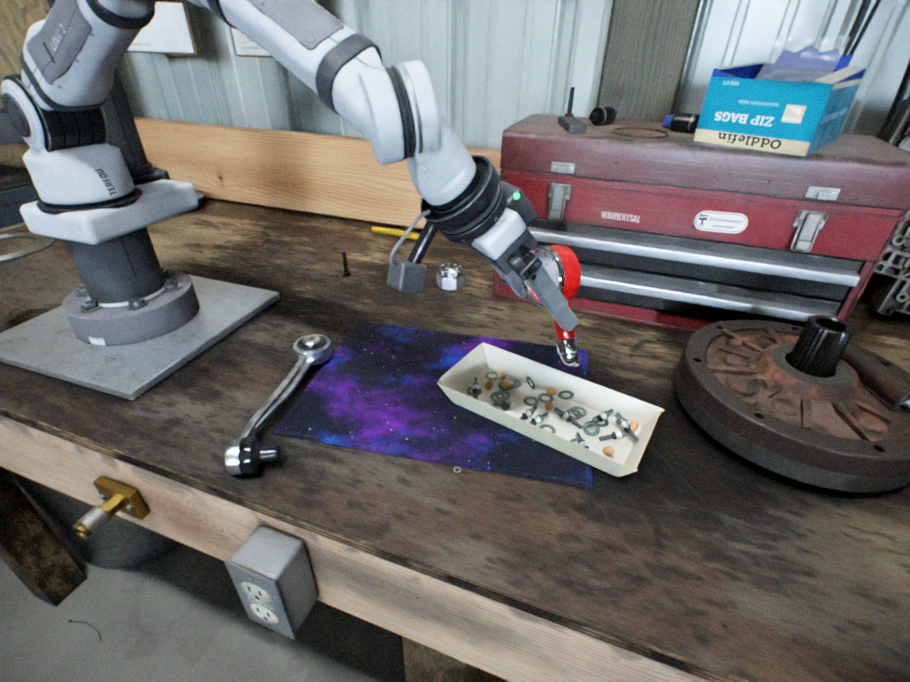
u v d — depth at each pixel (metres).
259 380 0.630
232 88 1.254
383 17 1.035
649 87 0.848
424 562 0.416
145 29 1.092
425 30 1.021
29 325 0.711
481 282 0.893
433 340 0.717
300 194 1.186
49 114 0.542
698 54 0.879
